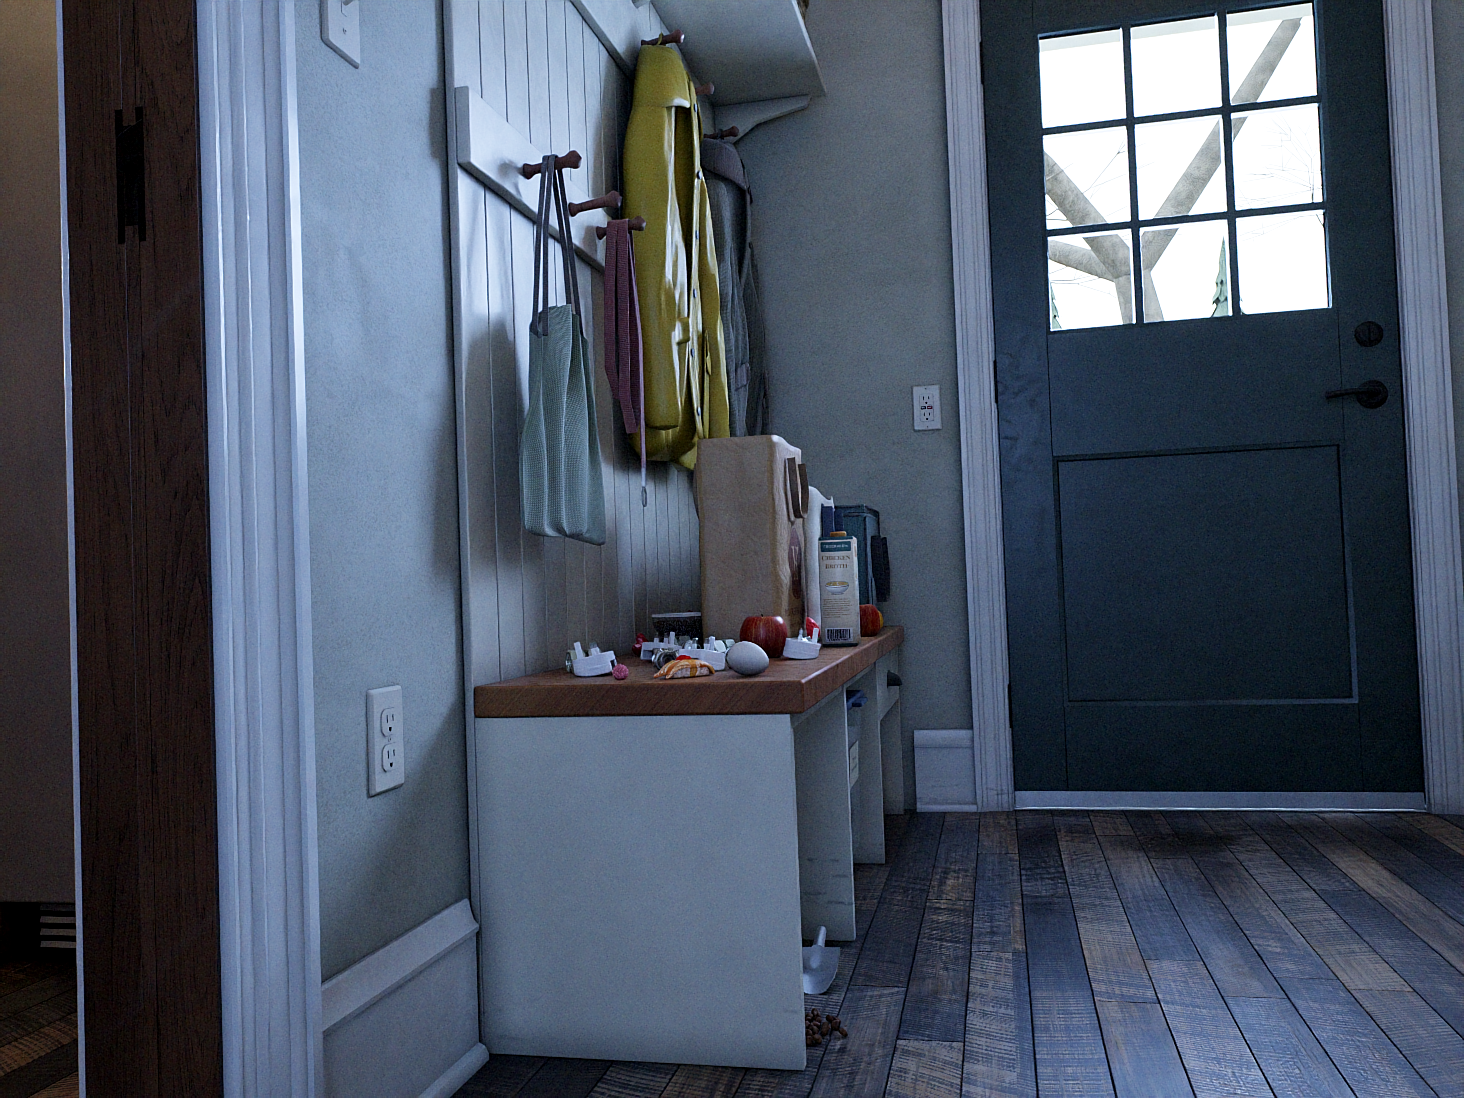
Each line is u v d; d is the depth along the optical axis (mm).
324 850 1170
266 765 1057
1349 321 2716
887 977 1691
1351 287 2717
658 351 2052
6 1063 1498
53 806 1849
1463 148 2668
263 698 1058
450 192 1502
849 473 2962
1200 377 2786
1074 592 2851
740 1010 1397
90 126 1050
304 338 1174
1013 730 2865
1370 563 2696
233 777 1016
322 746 1174
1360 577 2700
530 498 1521
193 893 1012
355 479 1257
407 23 1418
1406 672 2675
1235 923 1887
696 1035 1408
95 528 1041
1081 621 2846
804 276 2998
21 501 1874
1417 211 2671
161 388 1029
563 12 1918
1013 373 2882
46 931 1927
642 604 2201
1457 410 2660
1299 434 2736
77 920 1043
